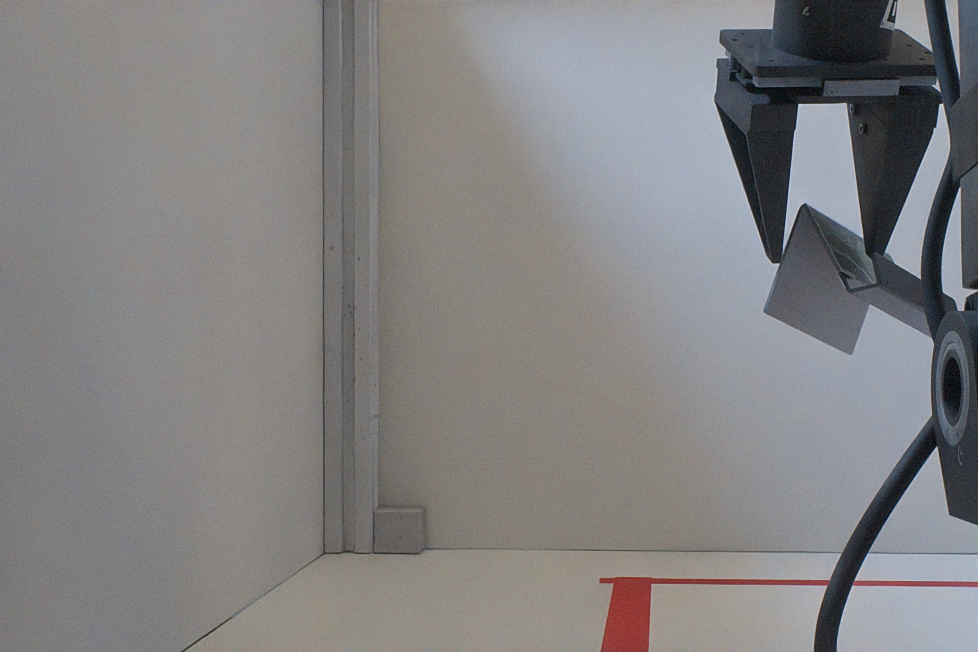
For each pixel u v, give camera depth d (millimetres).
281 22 1252
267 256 1204
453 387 1444
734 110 914
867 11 874
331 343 1412
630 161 1430
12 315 717
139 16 898
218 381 1065
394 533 1410
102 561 836
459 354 1443
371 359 1411
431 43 1445
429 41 1445
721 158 1424
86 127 813
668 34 1428
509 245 1439
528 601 1162
